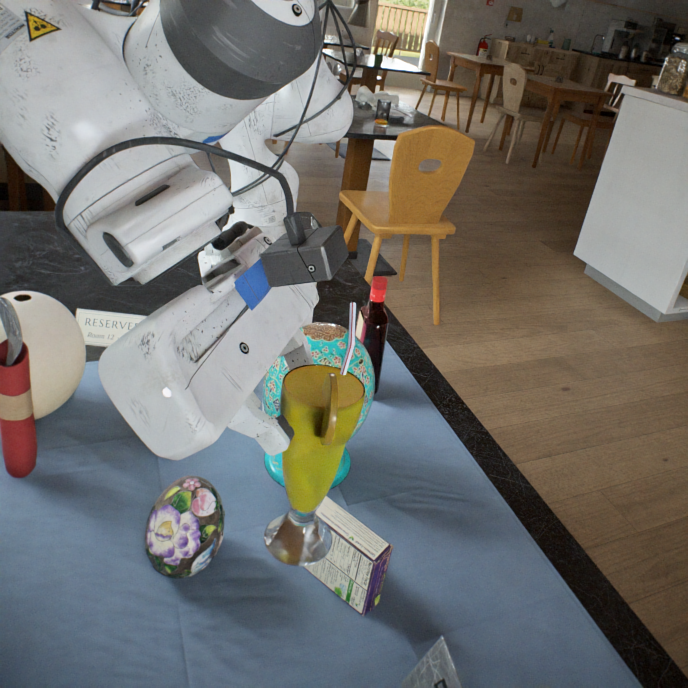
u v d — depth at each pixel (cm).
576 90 527.4
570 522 169.1
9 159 241.9
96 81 35.2
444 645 48.9
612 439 206.6
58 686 46.5
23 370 58.0
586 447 200.3
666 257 284.5
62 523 59.2
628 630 59.0
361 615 55.8
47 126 34.1
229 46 34.7
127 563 56.6
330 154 478.5
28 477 63.5
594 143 720.8
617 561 159.5
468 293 291.5
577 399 225.0
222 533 55.7
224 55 34.9
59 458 66.4
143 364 31.7
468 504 70.3
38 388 65.2
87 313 85.7
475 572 62.1
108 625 51.2
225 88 37.4
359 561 53.9
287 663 50.8
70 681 46.9
